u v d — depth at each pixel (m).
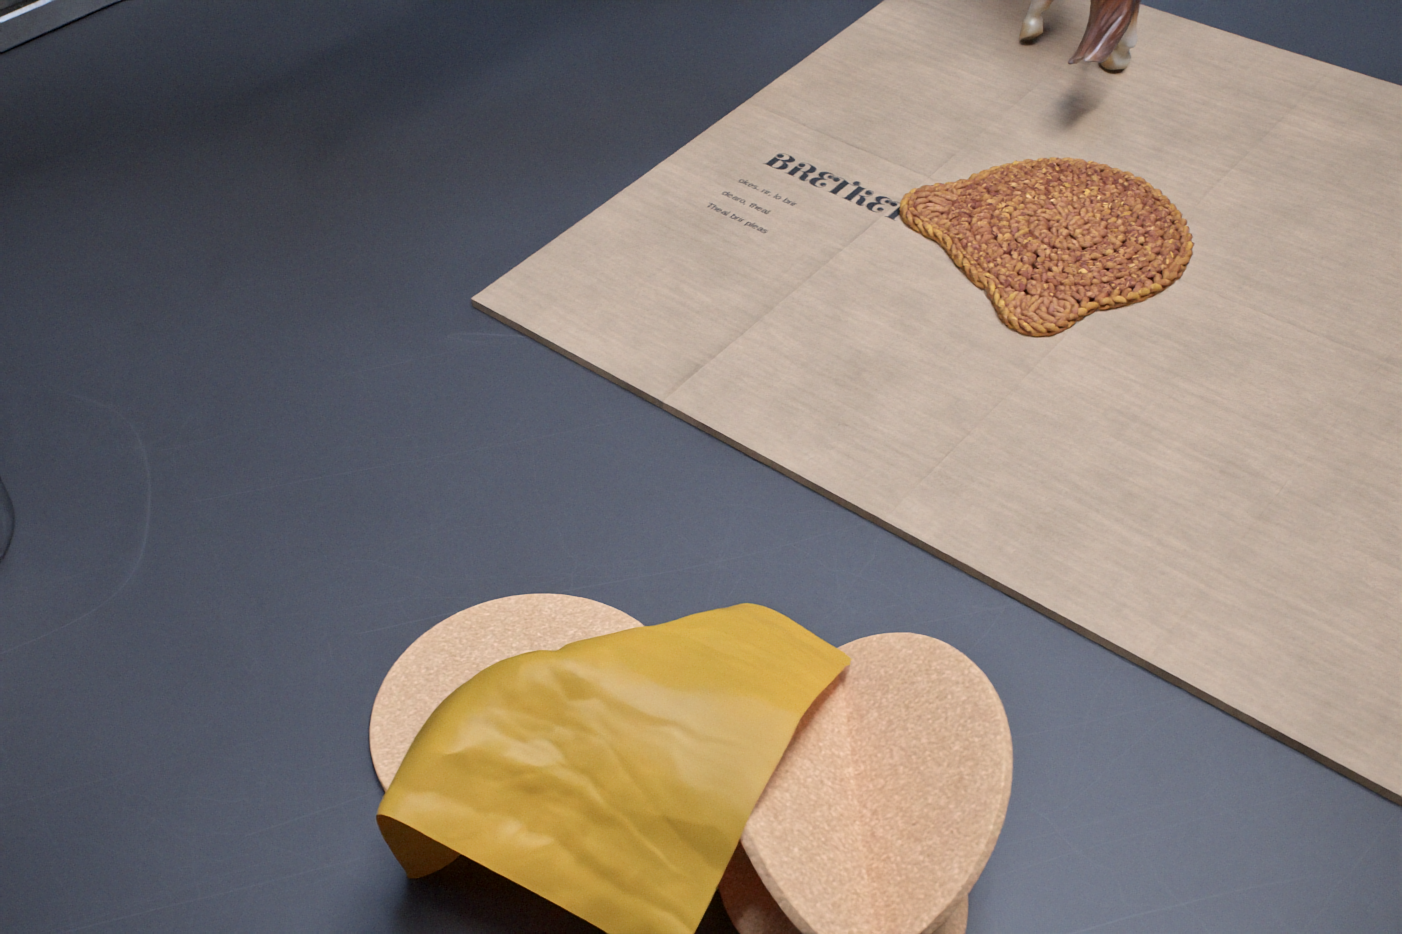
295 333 0.659
